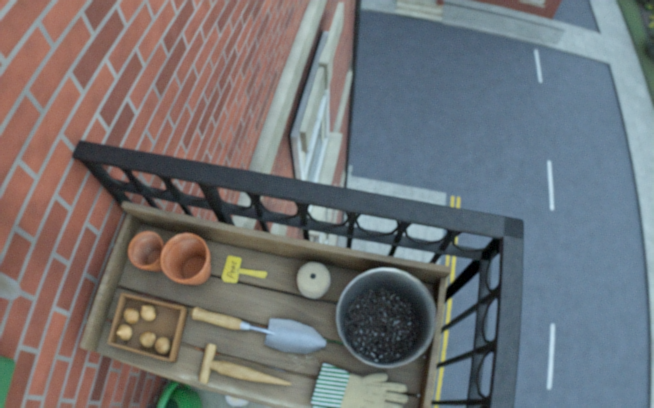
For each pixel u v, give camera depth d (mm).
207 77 1543
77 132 865
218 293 980
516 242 769
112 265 945
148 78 1131
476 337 837
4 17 576
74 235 911
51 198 810
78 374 960
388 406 842
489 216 795
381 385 865
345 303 899
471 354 849
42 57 701
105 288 922
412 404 861
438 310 905
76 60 808
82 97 858
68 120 825
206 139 1655
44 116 745
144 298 929
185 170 840
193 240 960
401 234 895
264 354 914
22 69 655
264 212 973
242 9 1739
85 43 824
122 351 903
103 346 906
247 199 2236
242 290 985
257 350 918
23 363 741
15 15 601
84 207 938
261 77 2234
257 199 897
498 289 733
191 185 1588
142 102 1127
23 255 736
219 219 1022
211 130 1690
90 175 945
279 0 2255
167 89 1257
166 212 970
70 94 814
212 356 886
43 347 813
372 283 931
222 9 1533
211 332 935
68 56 778
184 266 1004
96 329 894
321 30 3751
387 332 906
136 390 1311
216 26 1517
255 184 825
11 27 599
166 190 960
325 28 3942
